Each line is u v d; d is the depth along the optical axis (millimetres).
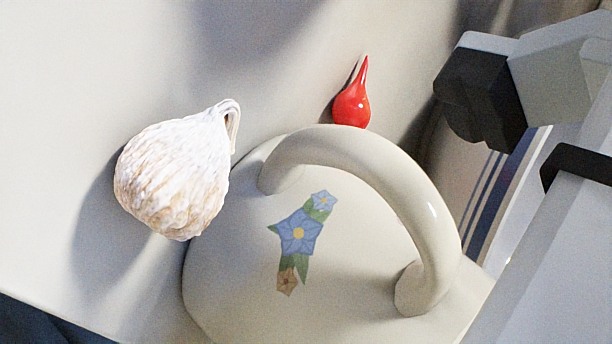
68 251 226
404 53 304
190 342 305
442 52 329
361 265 224
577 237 101
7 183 195
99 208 225
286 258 236
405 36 297
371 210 236
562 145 111
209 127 210
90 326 253
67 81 191
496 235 295
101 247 235
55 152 201
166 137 208
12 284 217
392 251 224
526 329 100
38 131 193
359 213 235
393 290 217
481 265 305
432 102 348
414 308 208
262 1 225
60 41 182
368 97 301
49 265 223
